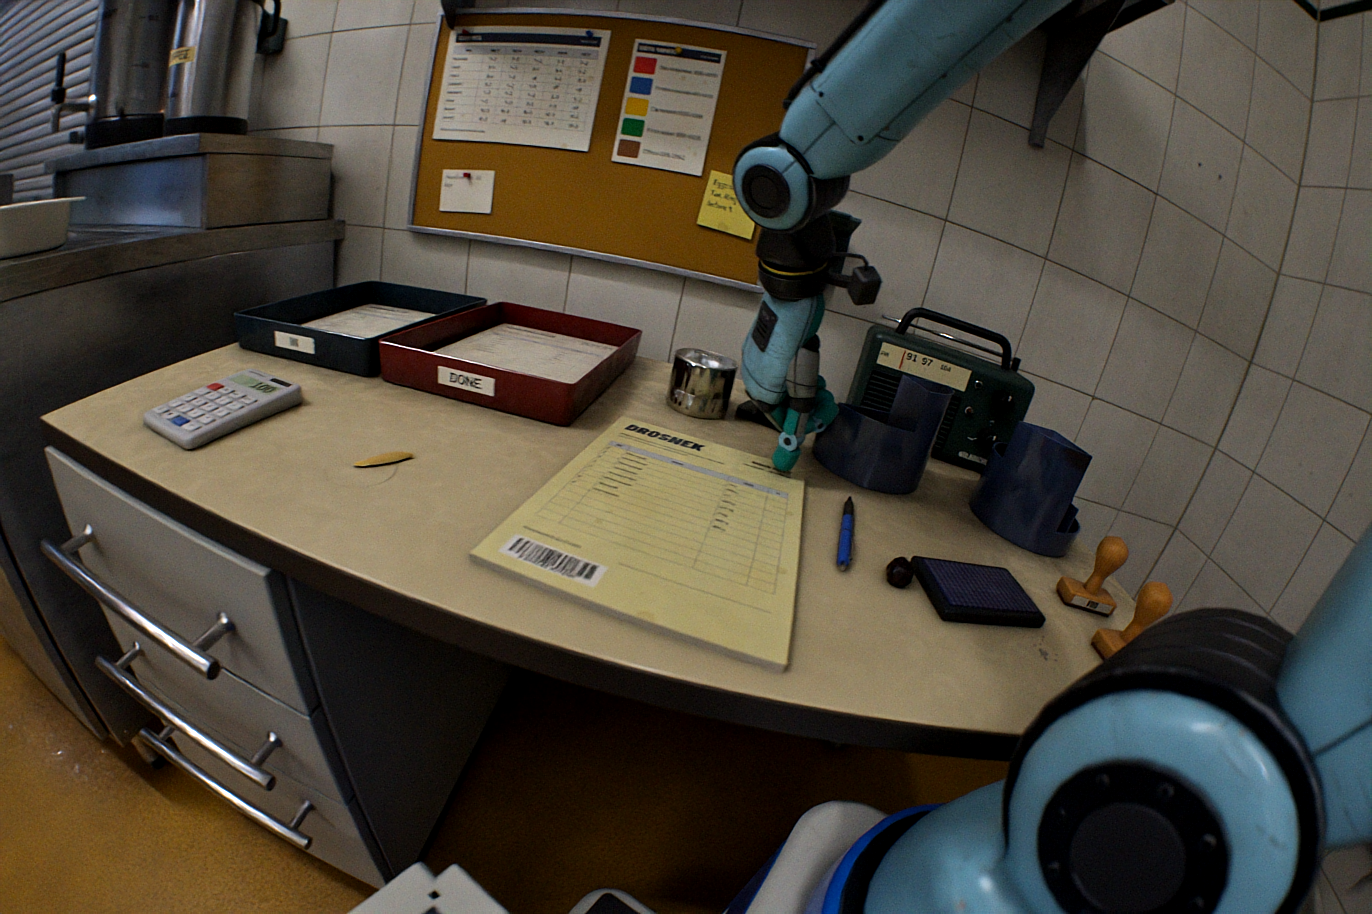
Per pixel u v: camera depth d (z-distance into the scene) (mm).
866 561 424
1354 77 317
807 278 421
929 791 976
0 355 323
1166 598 303
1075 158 651
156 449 348
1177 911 80
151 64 573
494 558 331
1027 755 156
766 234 408
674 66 709
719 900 731
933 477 634
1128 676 129
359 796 465
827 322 847
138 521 326
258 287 738
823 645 322
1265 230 582
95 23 722
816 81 300
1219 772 86
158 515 320
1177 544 834
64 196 647
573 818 839
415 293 861
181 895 472
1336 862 243
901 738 273
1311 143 465
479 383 548
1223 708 96
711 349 899
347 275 952
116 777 579
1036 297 758
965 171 707
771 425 671
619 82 732
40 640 414
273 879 570
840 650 319
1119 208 662
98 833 476
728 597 341
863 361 699
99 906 378
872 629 343
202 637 316
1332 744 64
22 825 395
